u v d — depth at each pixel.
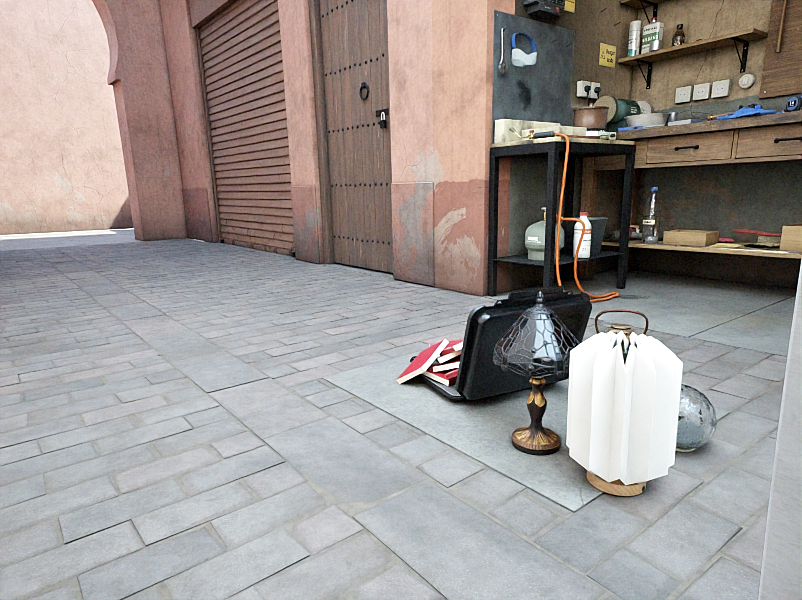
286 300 2.910
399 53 3.130
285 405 1.493
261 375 1.736
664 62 3.277
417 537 0.920
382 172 3.580
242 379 1.704
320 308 2.699
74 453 1.255
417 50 3.007
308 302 2.837
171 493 1.077
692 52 3.115
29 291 3.332
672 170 3.328
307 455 1.211
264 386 1.642
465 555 0.875
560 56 2.970
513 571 0.838
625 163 2.875
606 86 3.282
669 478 1.091
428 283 3.218
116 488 1.109
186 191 6.609
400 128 3.224
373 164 3.647
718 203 3.155
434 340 2.085
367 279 3.536
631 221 3.486
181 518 0.993
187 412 1.464
